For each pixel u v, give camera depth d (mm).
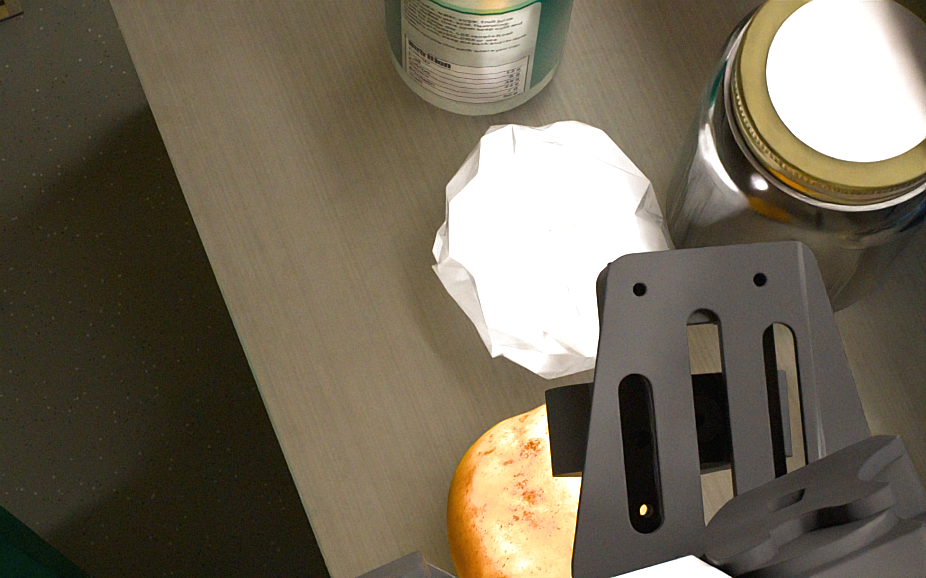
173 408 1587
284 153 717
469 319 702
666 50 731
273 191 713
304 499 684
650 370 393
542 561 613
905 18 598
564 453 433
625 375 393
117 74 1663
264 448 1580
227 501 1568
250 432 1583
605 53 730
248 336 698
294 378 695
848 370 396
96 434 1580
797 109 589
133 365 1596
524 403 694
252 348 697
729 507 339
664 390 393
